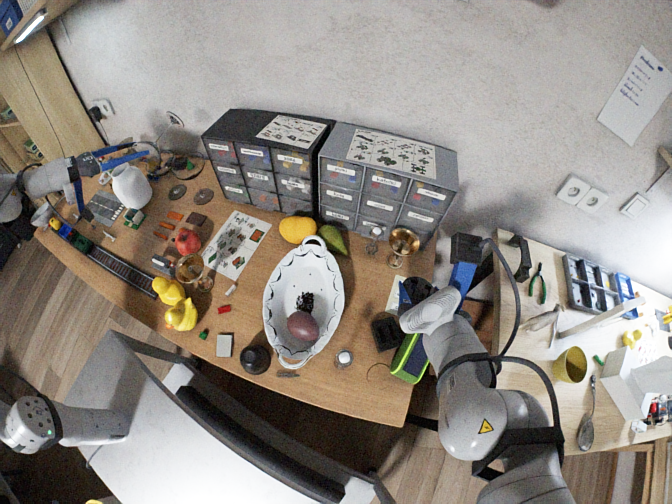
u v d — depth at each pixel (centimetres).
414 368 46.9
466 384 18.7
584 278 58.9
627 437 29.1
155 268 62.0
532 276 61.1
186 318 51.2
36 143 59.2
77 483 59.1
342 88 54.0
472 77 41.5
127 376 50.1
